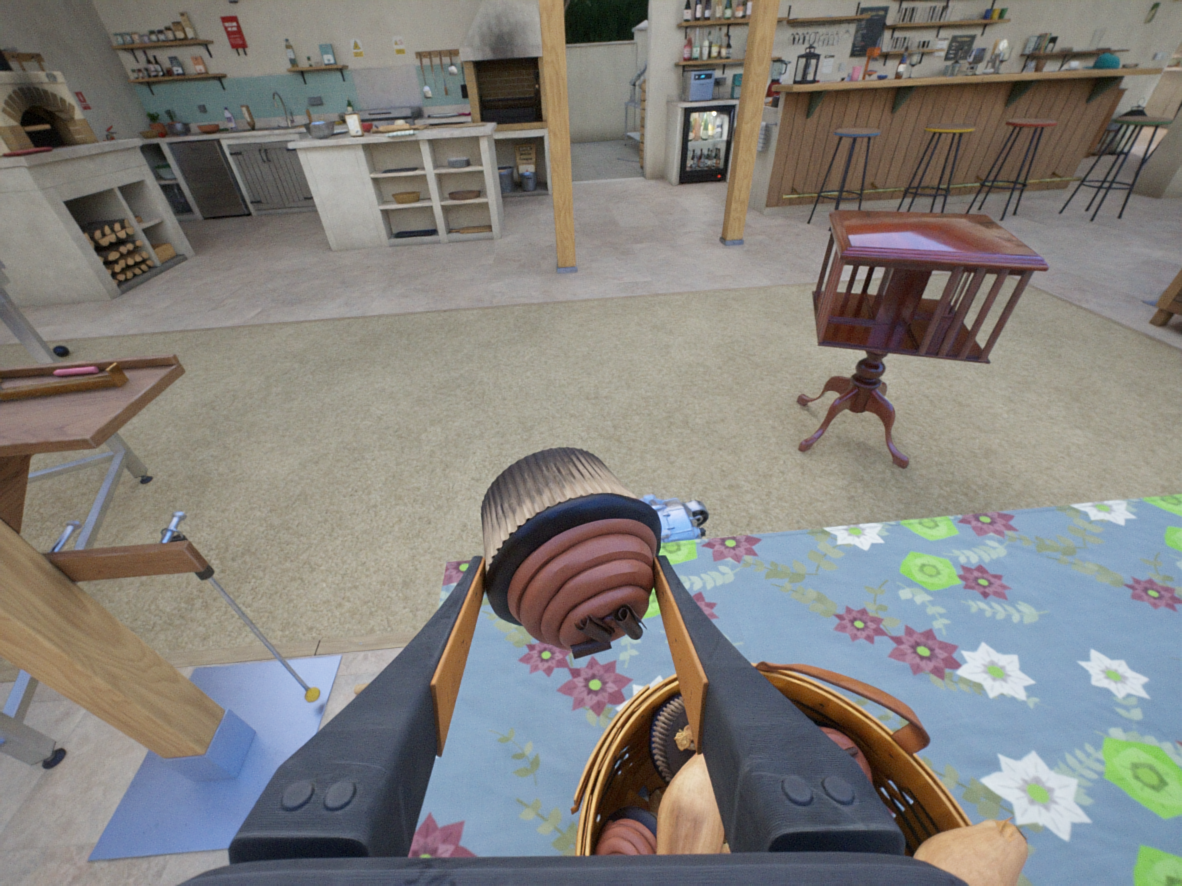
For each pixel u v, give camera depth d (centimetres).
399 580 146.4
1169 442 179.2
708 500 167.1
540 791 38.8
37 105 341.6
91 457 177.4
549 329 285.4
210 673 124.8
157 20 524.1
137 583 150.0
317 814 7.1
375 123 548.2
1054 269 325.1
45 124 356.1
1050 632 47.2
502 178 595.0
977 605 49.9
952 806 28.6
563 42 280.5
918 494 164.4
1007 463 174.5
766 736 8.6
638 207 527.9
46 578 70.7
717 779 9.4
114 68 532.6
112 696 80.3
